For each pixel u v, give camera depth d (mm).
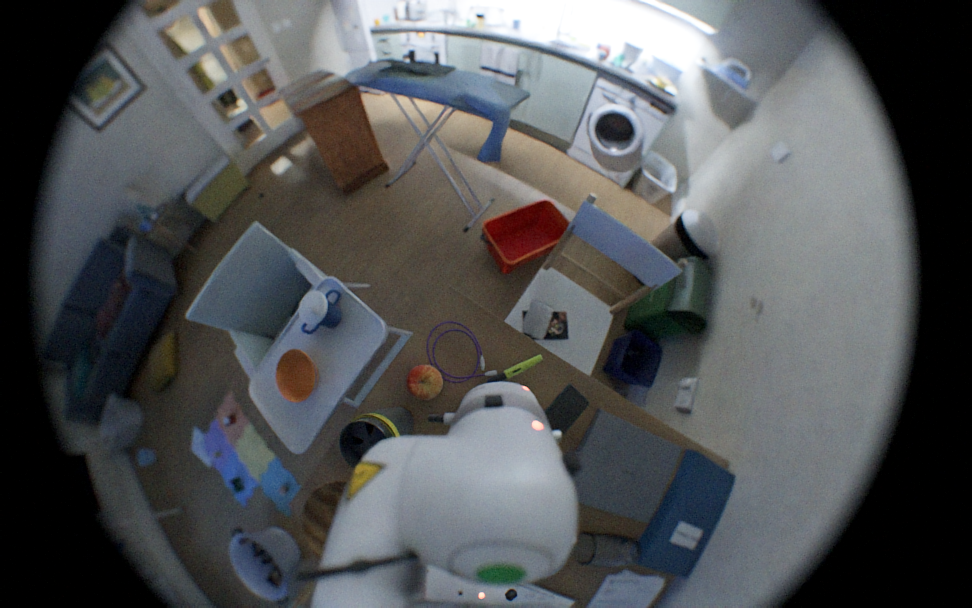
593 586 248
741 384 468
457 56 1485
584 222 616
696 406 617
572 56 1058
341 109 1052
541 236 1455
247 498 715
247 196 1635
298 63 1491
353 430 273
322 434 970
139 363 884
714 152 1208
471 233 1472
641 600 202
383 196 1584
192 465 700
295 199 1590
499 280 1356
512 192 1624
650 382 958
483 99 659
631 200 1686
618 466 366
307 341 467
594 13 965
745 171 795
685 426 609
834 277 235
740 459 323
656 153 1638
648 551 249
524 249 1413
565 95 1359
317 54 1581
